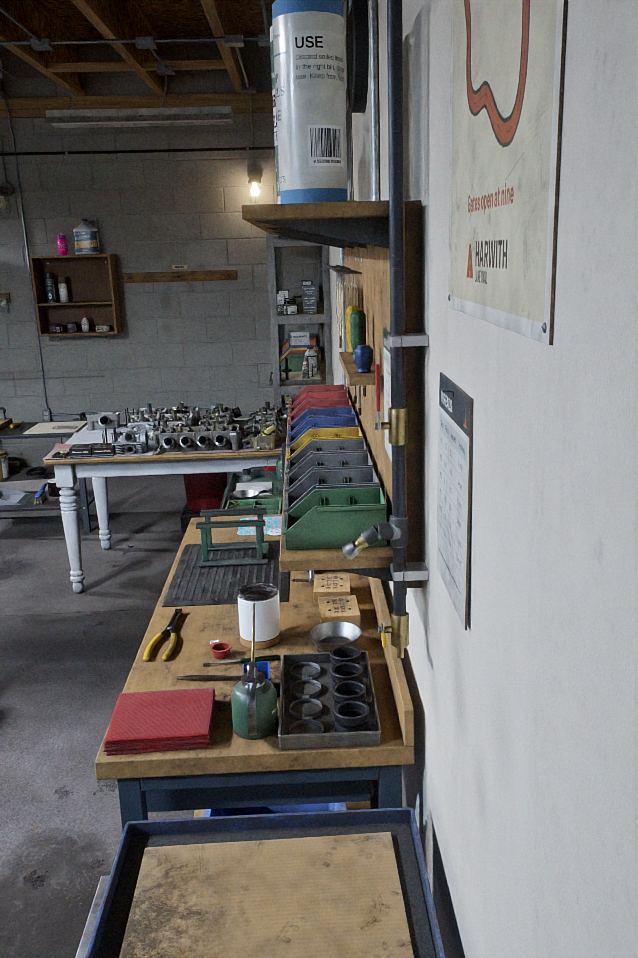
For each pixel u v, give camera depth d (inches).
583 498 23.47
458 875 47.58
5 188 268.26
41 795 114.83
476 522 38.39
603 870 23.19
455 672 45.70
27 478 278.98
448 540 44.70
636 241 19.21
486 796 38.72
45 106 264.09
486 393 35.27
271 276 199.08
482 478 36.71
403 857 54.40
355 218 52.29
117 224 274.88
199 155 270.39
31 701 139.00
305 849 55.06
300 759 59.14
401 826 57.26
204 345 285.48
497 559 34.42
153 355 285.80
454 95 39.26
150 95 264.16
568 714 25.69
